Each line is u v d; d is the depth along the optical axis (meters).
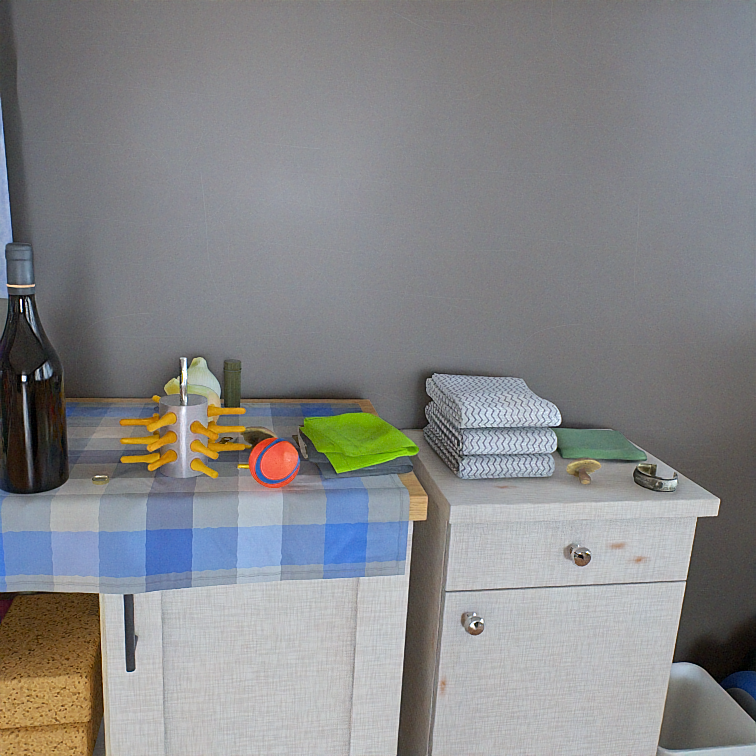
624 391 1.500
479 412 1.140
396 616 1.010
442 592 1.159
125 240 1.255
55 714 1.003
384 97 1.273
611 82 1.337
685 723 1.598
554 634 1.199
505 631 1.180
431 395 1.323
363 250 1.332
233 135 1.244
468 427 1.147
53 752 1.002
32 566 0.872
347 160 1.288
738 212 1.446
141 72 1.195
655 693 1.268
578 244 1.403
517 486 1.159
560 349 1.451
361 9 1.231
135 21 1.175
